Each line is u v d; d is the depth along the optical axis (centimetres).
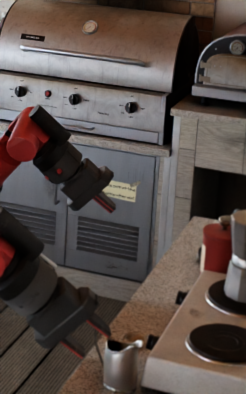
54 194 434.6
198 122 409.4
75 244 440.0
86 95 428.6
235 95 407.8
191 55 443.6
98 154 428.5
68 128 433.7
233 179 466.5
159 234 424.0
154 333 216.8
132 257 431.8
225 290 218.4
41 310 156.3
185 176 415.4
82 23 440.1
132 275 432.4
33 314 157.3
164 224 422.4
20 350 389.1
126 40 429.4
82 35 436.3
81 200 216.2
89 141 425.5
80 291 160.9
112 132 426.4
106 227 433.9
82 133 431.3
